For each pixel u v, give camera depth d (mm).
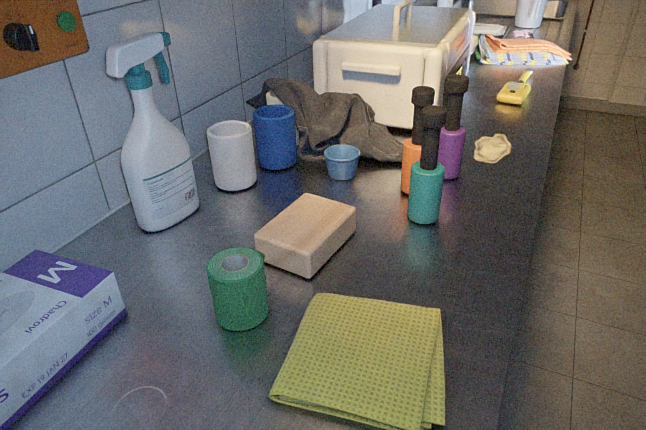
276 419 460
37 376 478
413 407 453
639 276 1978
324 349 515
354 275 634
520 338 1717
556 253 2118
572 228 2274
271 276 636
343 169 832
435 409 455
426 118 645
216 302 543
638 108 3361
